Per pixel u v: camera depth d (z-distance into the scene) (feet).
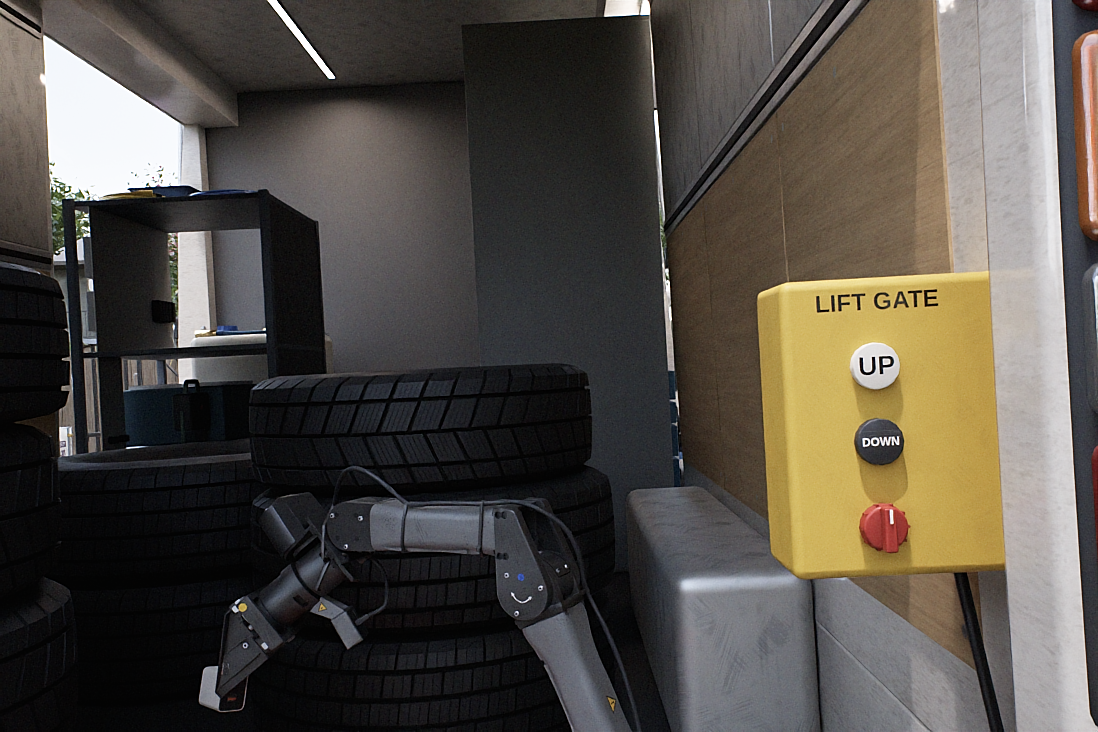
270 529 4.073
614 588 8.769
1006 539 2.136
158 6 10.593
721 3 5.769
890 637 3.566
